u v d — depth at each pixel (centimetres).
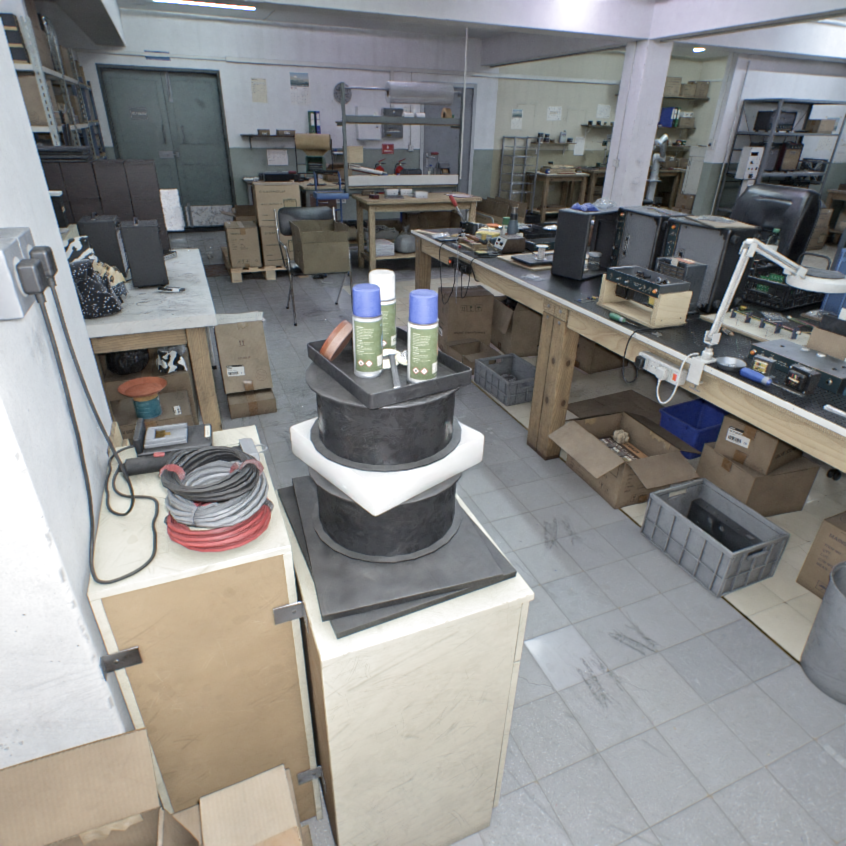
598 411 336.4
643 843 134.6
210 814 89.8
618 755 153.4
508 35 801.6
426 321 89.4
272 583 99.1
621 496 249.4
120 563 91.9
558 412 275.1
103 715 94.9
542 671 176.4
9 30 344.1
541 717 162.7
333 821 119.8
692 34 541.3
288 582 100.1
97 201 321.0
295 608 103.3
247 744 115.4
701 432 279.0
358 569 101.1
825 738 159.0
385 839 120.3
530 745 155.3
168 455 114.4
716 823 138.9
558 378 265.2
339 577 99.2
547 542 231.0
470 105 904.4
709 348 182.7
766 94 708.0
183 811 103.8
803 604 203.9
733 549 217.2
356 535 102.6
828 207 820.4
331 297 543.1
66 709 91.4
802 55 670.9
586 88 966.5
